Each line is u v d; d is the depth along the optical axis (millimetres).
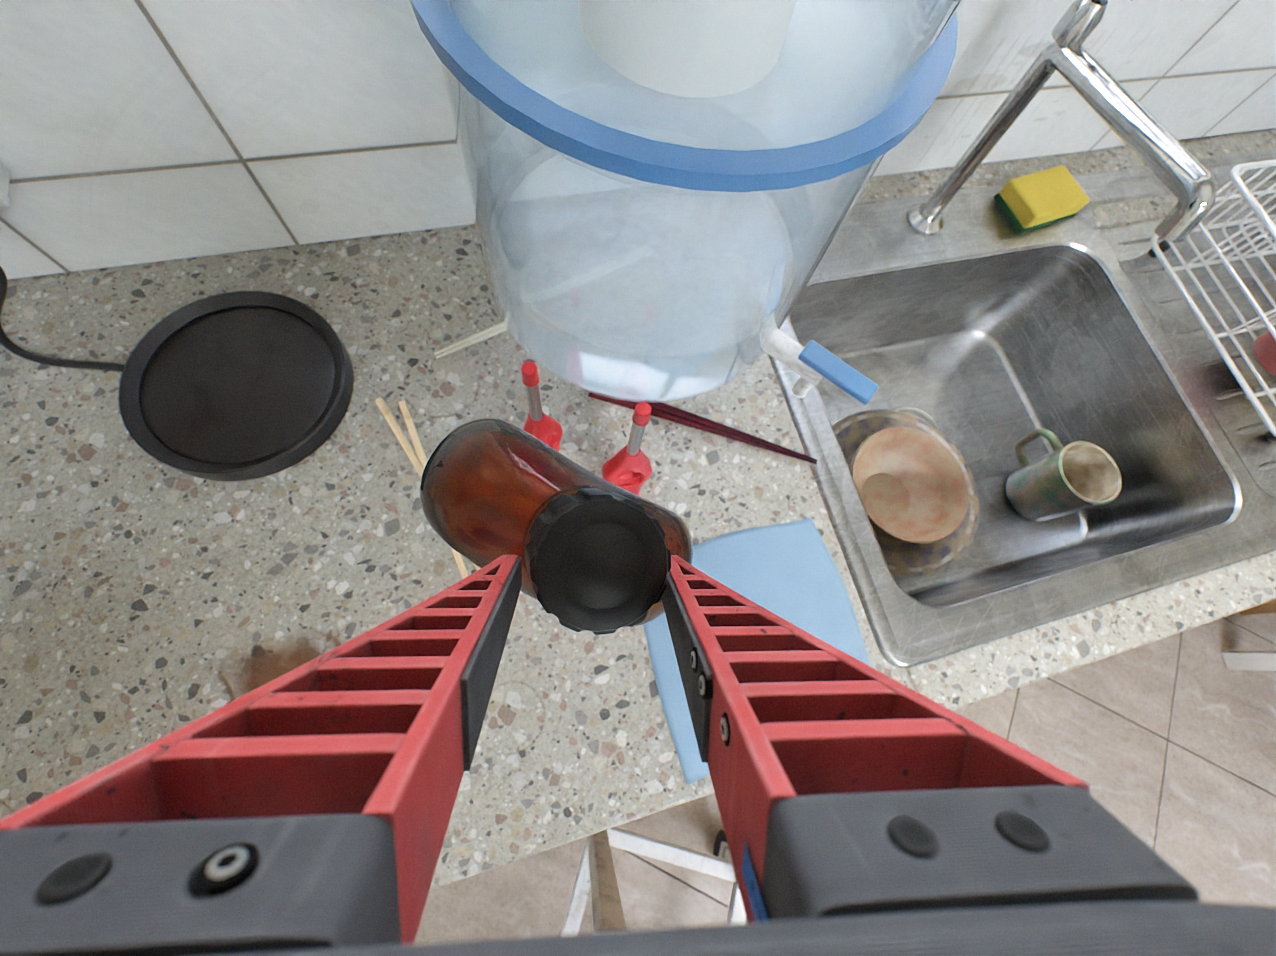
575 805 430
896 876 50
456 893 1140
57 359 486
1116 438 708
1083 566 549
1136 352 669
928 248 657
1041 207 661
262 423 480
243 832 52
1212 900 1312
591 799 432
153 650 429
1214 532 577
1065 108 664
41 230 475
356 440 502
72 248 498
